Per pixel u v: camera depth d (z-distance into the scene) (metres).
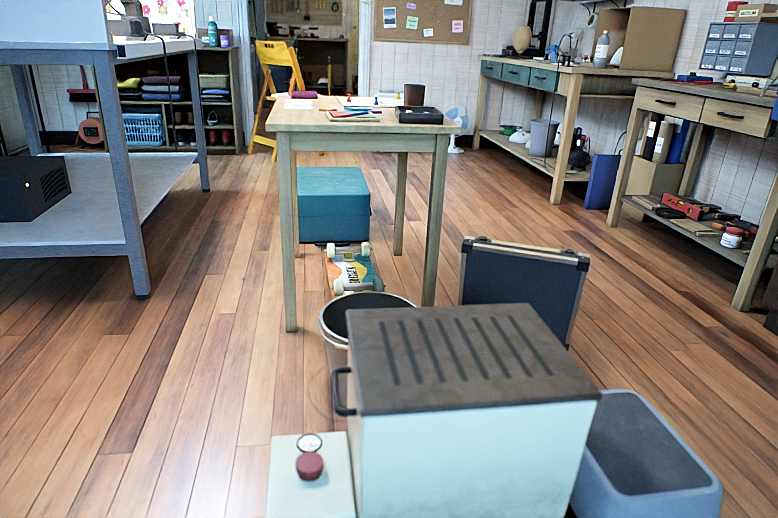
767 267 1.870
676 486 0.853
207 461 1.147
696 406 1.390
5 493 1.037
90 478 1.086
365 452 0.712
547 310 1.307
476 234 2.570
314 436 0.969
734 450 1.237
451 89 4.408
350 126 1.386
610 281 2.119
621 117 3.381
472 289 1.345
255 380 1.424
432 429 0.712
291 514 0.810
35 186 1.878
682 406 1.388
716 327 1.797
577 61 3.711
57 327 1.626
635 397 1.072
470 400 0.702
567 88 2.882
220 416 1.284
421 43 4.216
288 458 0.918
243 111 4.217
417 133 1.458
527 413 0.725
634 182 2.903
